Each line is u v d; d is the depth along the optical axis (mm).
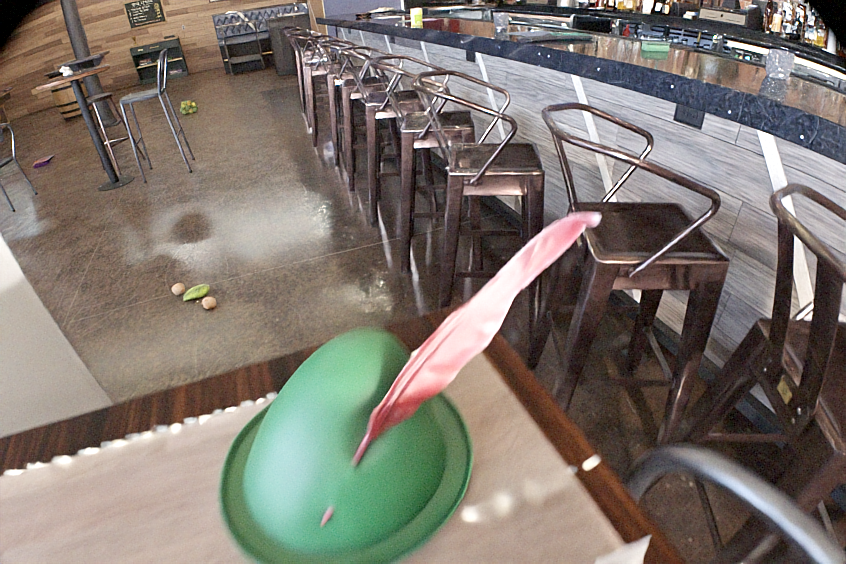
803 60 2571
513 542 353
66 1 4929
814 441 613
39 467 425
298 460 336
